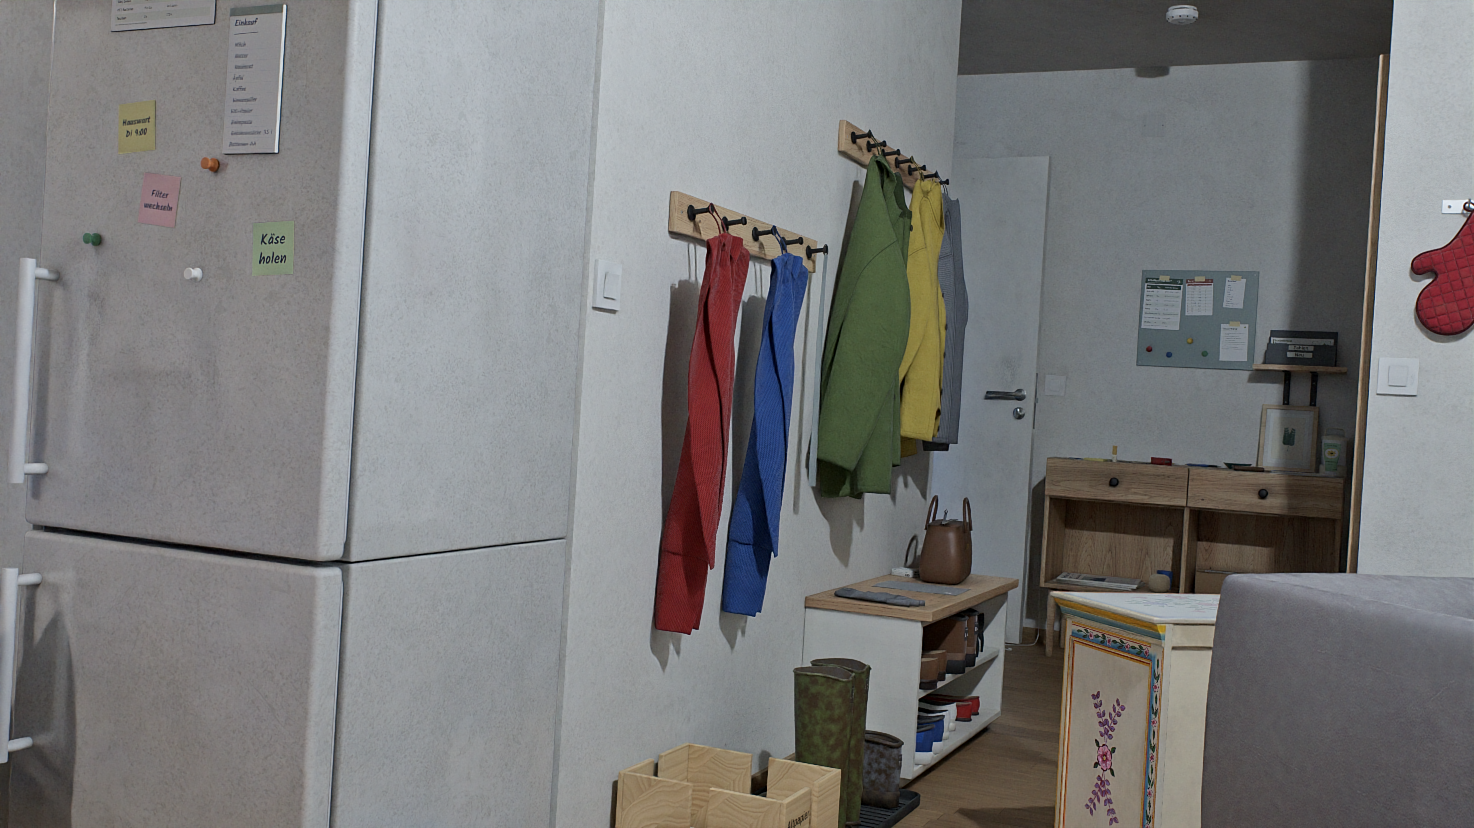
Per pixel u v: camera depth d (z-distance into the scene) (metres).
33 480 2.183
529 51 2.331
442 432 2.176
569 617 2.535
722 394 2.762
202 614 2.032
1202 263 5.741
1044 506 5.992
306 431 1.958
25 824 2.176
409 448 2.104
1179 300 5.766
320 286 1.953
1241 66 5.693
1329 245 5.543
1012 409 5.899
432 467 2.158
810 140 3.439
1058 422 5.974
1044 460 5.996
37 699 2.170
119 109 2.120
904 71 4.056
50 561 2.164
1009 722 4.370
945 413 4.116
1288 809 1.999
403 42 2.037
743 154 3.092
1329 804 1.924
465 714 2.276
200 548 2.122
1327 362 5.376
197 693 2.034
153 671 2.070
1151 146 5.835
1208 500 5.354
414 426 2.112
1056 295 5.988
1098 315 5.912
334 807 2.006
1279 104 5.630
